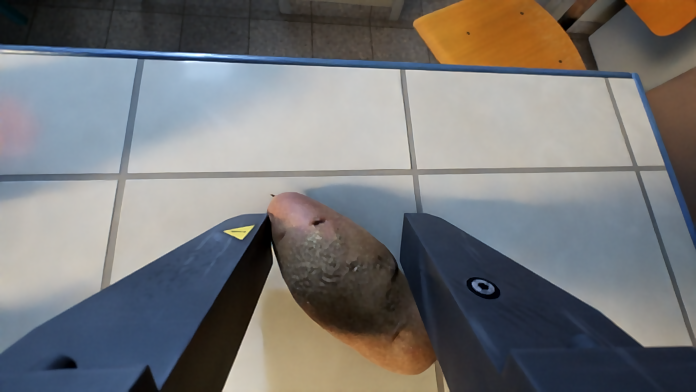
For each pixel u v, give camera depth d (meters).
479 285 0.068
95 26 1.131
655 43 1.151
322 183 0.136
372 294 0.091
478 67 0.168
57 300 0.109
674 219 0.159
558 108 0.169
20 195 0.117
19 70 0.131
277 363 0.114
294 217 0.102
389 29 1.332
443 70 0.165
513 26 0.721
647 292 0.145
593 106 0.173
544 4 1.521
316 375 0.115
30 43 1.076
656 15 0.549
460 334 0.061
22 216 0.115
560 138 0.163
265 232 0.104
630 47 1.243
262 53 1.204
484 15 0.719
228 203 0.128
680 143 0.349
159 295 0.062
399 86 0.157
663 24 0.538
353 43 1.282
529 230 0.145
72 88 0.132
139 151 0.129
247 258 0.083
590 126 0.168
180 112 0.136
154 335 0.052
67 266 0.113
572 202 0.153
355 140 0.145
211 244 0.084
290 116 0.143
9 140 0.122
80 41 1.106
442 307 0.071
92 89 0.133
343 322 0.090
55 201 0.118
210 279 0.068
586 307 0.062
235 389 0.110
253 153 0.136
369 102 0.152
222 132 0.136
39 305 0.108
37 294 0.109
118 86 0.135
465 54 0.680
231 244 0.085
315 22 1.284
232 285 0.071
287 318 0.119
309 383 0.114
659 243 0.153
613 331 0.056
